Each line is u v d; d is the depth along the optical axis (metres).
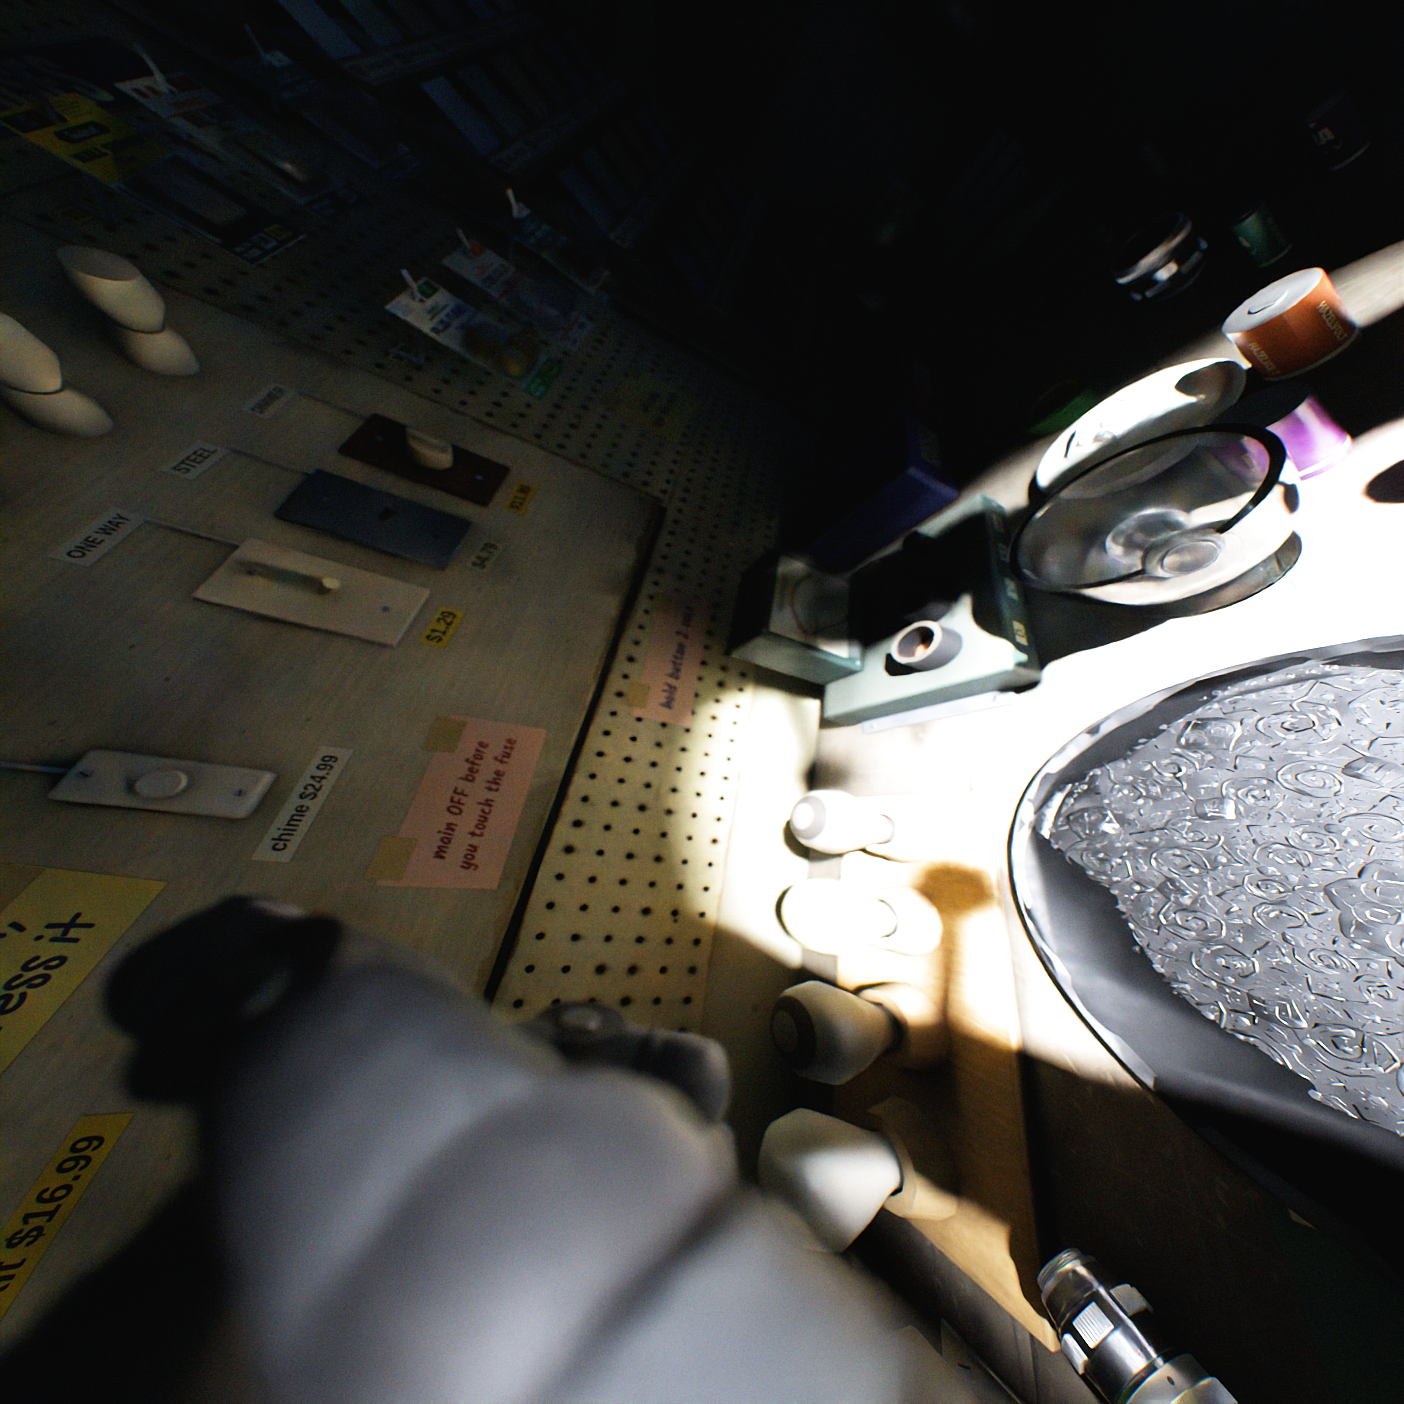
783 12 0.774
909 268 0.842
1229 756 0.223
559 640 0.391
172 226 0.393
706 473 0.595
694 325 0.699
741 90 0.859
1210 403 0.278
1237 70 0.558
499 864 0.308
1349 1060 0.165
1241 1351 0.162
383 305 0.462
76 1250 0.189
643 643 0.450
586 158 0.632
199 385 0.337
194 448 0.320
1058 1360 0.196
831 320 0.998
